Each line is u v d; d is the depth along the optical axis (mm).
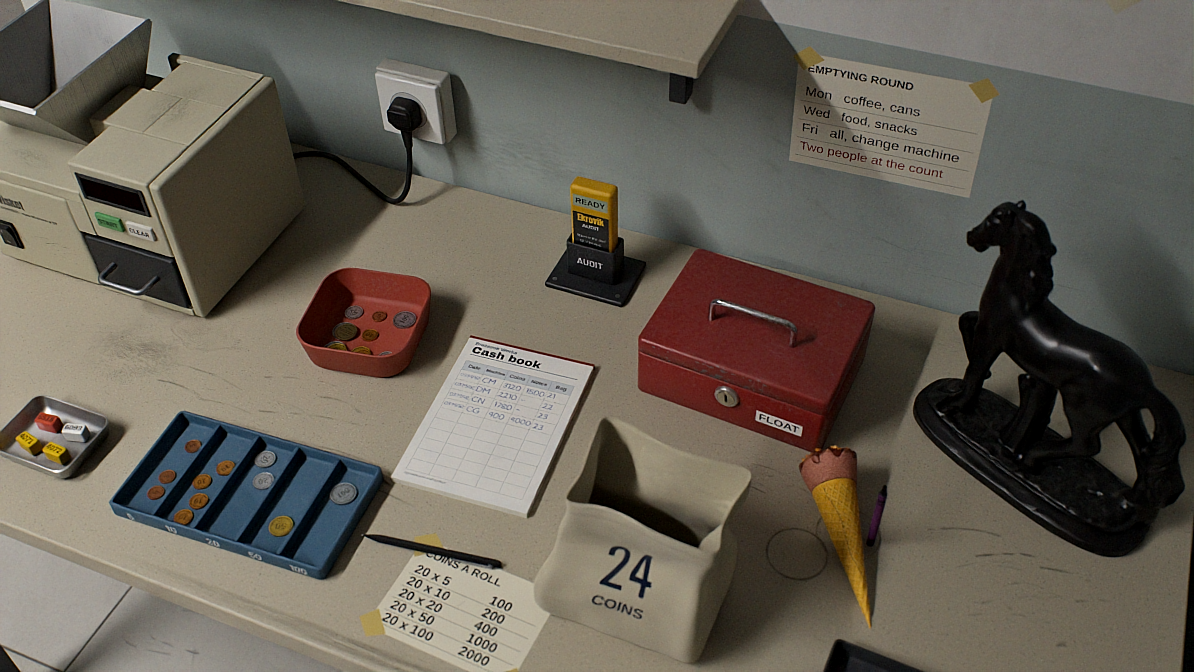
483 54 1388
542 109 1410
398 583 1121
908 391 1279
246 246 1404
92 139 1330
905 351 1321
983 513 1167
